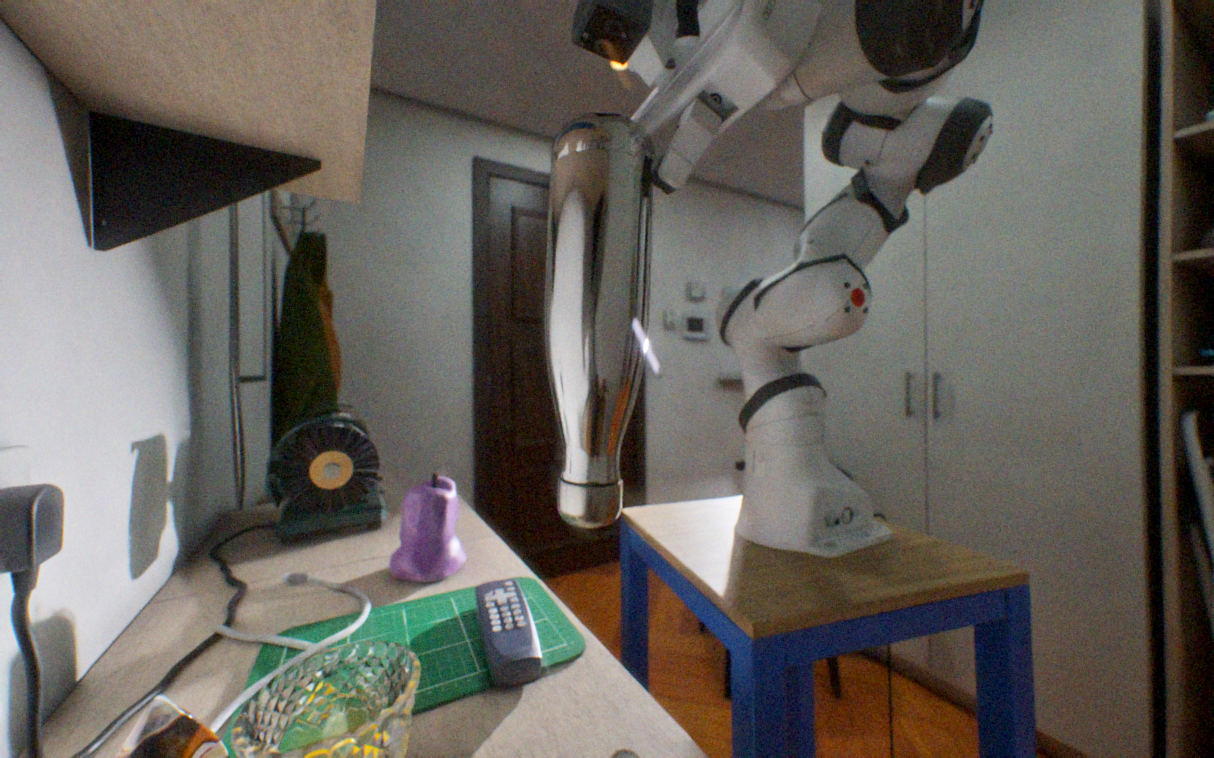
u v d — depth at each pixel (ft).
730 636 1.531
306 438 1.985
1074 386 4.112
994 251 4.592
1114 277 3.914
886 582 1.673
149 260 1.706
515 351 7.749
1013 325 4.465
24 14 0.978
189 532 2.114
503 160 7.704
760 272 10.948
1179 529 3.804
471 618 1.518
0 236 0.992
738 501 2.739
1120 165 3.895
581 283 0.871
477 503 7.408
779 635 1.435
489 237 7.581
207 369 2.383
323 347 4.659
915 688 5.262
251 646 1.398
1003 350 4.531
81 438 1.272
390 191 6.807
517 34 5.637
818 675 5.464
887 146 2.152
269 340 4.341
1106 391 3.952
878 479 5.585
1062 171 4.185
